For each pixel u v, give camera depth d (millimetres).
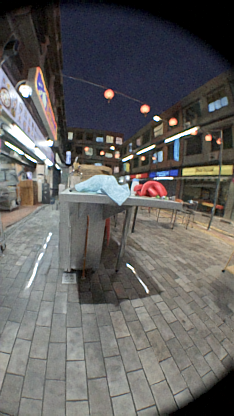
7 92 1240
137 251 1547
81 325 595
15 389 193
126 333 522
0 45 595
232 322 309
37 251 1460
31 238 1820
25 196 4631
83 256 1006
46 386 238
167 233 2250
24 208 4144
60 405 157
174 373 219
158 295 785
